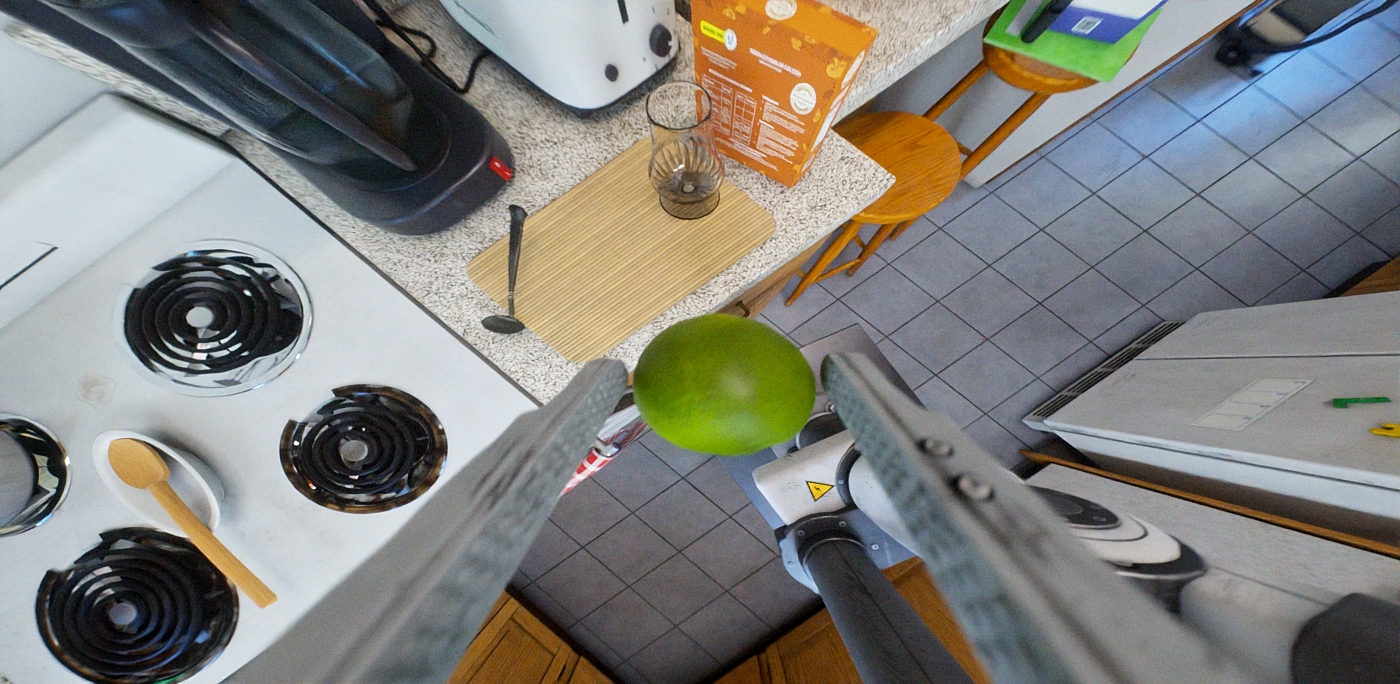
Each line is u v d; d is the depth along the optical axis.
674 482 1.218
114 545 0.348
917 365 1.200
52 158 0.271
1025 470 1.179
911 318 1.205
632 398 0.647
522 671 0.954
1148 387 0.940
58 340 0.331
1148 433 0.823
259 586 0.288
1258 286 1.169
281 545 0.319
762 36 0.192
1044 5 0.597
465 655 0.894
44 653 0.323
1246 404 0.743
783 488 0.249
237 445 0.322
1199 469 0.786
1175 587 0.100
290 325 0.360
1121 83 0.771
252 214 0.328
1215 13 0.624
